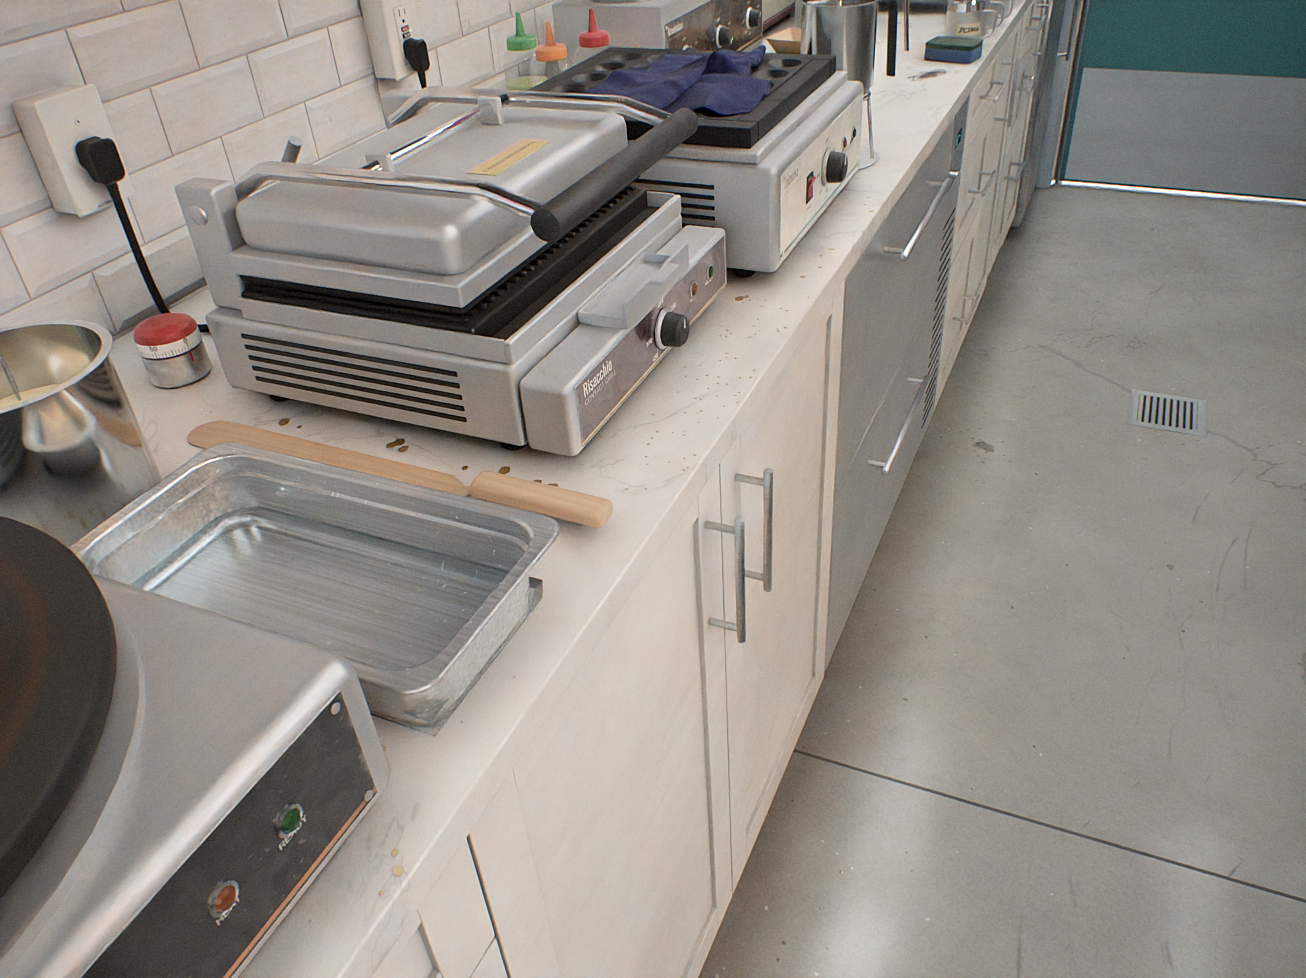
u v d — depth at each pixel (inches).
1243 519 85.37
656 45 64.08
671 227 41.21
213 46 46.18
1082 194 148.84
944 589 80.56
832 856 61.57
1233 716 68.35
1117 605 77.85
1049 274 127.02
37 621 18.92
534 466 34.04
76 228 41.78
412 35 56.13
